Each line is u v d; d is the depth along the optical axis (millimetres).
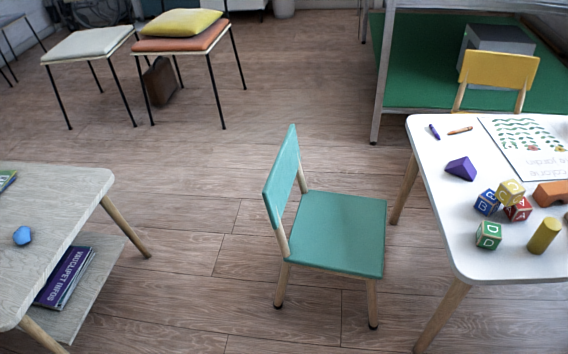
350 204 1036
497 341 945
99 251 1101
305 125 1829
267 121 1886
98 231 1391
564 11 1094
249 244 1286
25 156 1842
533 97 1472
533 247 627
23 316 738
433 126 944
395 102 1510
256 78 2273
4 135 2041
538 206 718
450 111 1367
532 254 633
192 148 1758
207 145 1767
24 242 805
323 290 1126
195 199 1484
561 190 694
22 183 1001
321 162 1598
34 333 770
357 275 874
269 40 2747
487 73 1233
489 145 882
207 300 1131
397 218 1265
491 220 704
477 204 720
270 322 1060
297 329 1037
